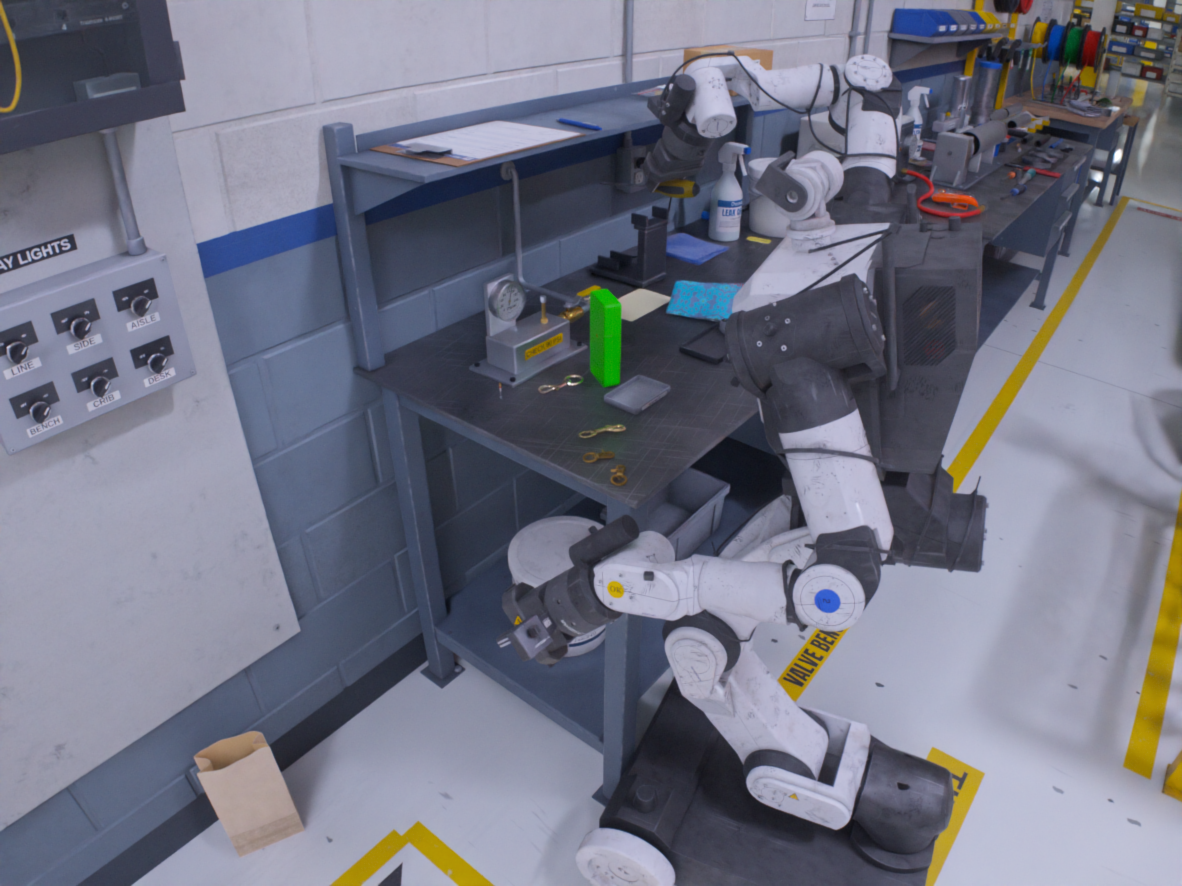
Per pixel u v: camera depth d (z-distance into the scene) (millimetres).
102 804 1384
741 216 2419
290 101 1236
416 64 1403
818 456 822
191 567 1373
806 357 803
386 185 1278
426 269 1608
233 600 1474
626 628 1398
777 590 896
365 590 1792
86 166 1003
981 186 2795
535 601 1061
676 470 1256
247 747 1534
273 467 1473
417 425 1626
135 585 1290
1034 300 4186
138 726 1381
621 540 988
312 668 1737
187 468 1303
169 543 1320
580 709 1704
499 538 2143
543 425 1367
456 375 1519
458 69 1483
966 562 1070
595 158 1904
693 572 937
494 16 1501
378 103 1371
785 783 1412
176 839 1563
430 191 1541
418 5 1356
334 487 1614
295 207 1318
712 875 1440
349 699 1873
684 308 1756
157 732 1444
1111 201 6208
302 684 1728
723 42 2158
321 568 1660
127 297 1050
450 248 1639
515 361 1487
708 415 1400
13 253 964
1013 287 3889
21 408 978
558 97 1659
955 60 3885
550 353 1562
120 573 1259
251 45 1146
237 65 1141
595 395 1456
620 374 1526
